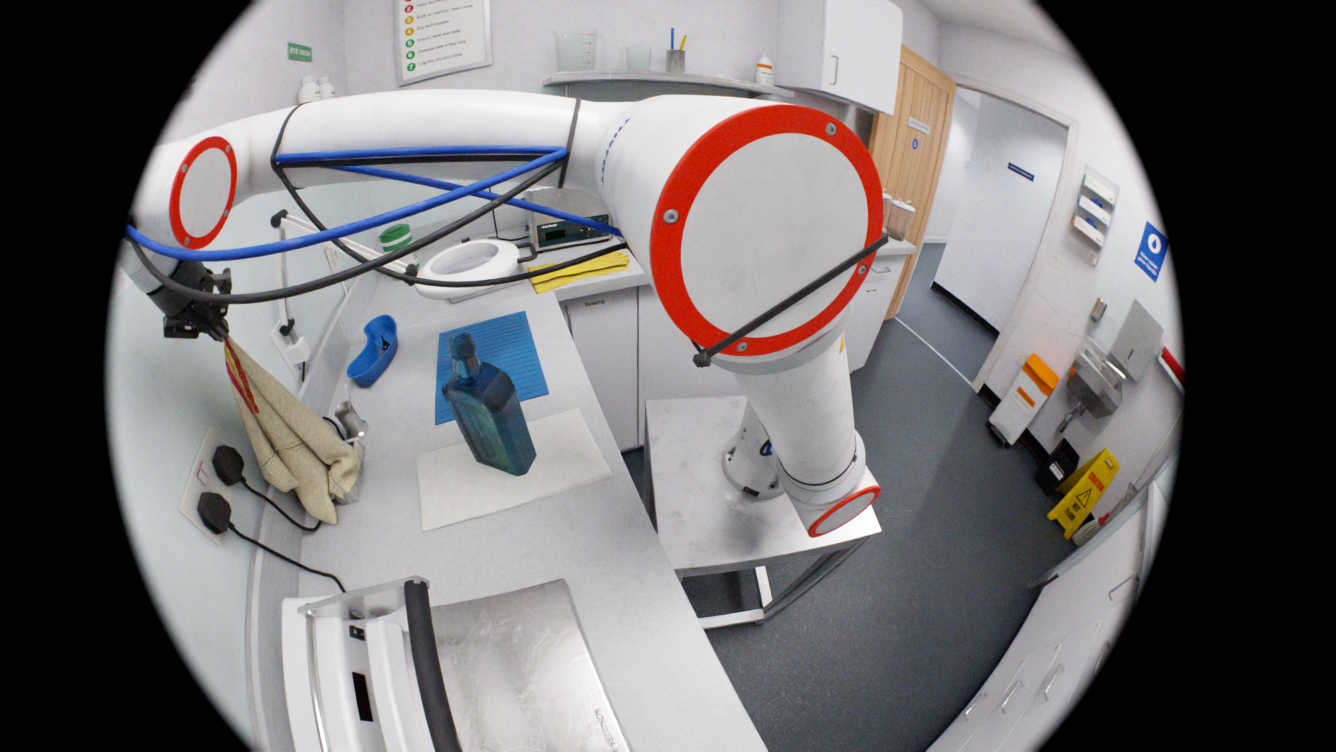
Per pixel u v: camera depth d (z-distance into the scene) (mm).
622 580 417
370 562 391
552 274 967
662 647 353
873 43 936
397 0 560
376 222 143
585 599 396
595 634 363
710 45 1084
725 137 106
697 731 273
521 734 234
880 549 1248
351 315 794
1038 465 1422
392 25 628
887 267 1460
